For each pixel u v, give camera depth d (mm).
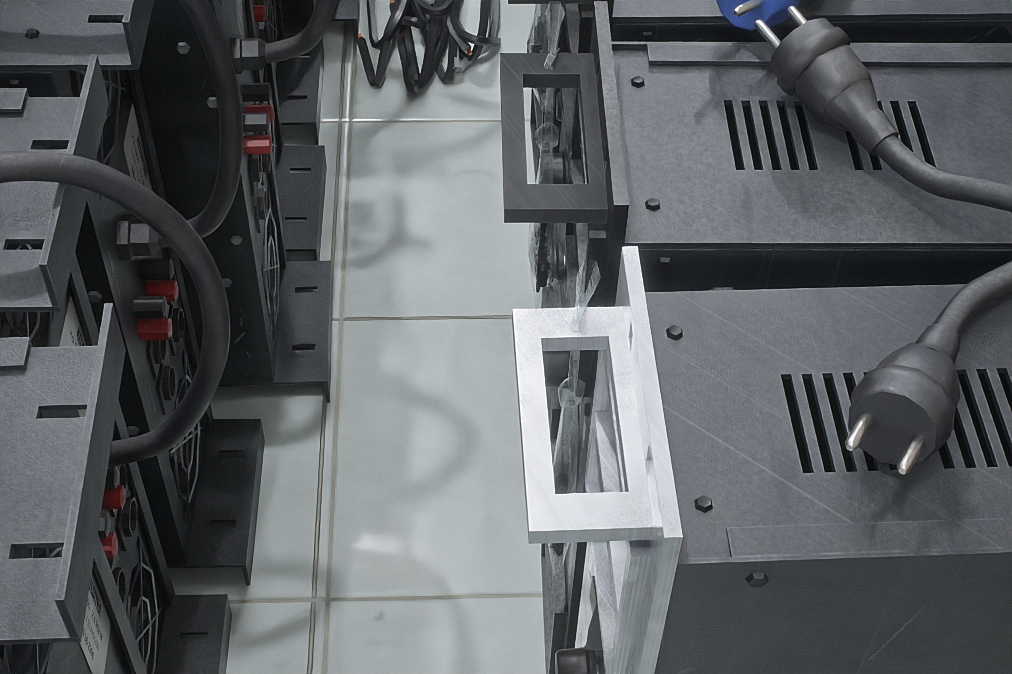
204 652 997
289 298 1210
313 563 1078
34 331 701
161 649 998
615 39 742
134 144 878
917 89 700
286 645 1034
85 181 605
